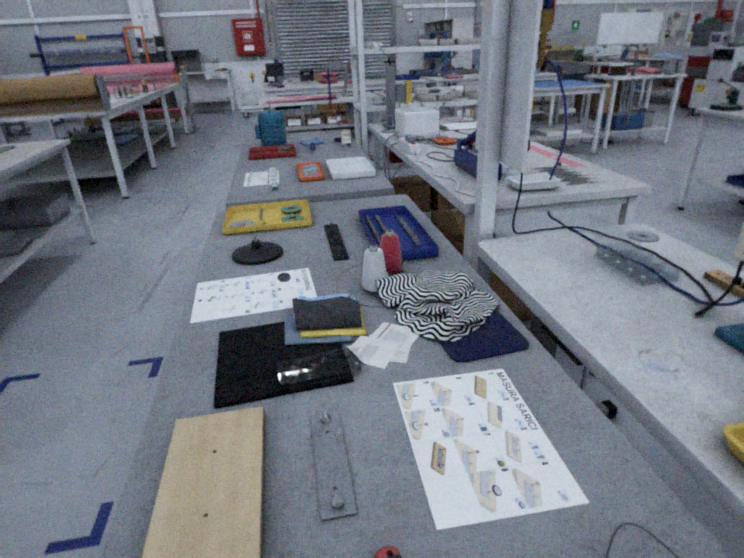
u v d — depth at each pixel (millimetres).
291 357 945
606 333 1019
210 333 1043
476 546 582
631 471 672
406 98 2923
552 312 1105
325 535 603
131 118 7857
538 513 619
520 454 708
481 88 1501
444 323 982
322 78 7038
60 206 3350
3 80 4231
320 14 10729
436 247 1350
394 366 913
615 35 10209
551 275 1274
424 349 959
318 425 775
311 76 7623
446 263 1320
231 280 1275
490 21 1274
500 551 575
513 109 1311
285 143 2955
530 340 973
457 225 2487
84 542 1445
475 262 1595
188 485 655
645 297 1150
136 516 637
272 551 587
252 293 1203
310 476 688
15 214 3154
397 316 1066
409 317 1063
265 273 1307
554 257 1376
